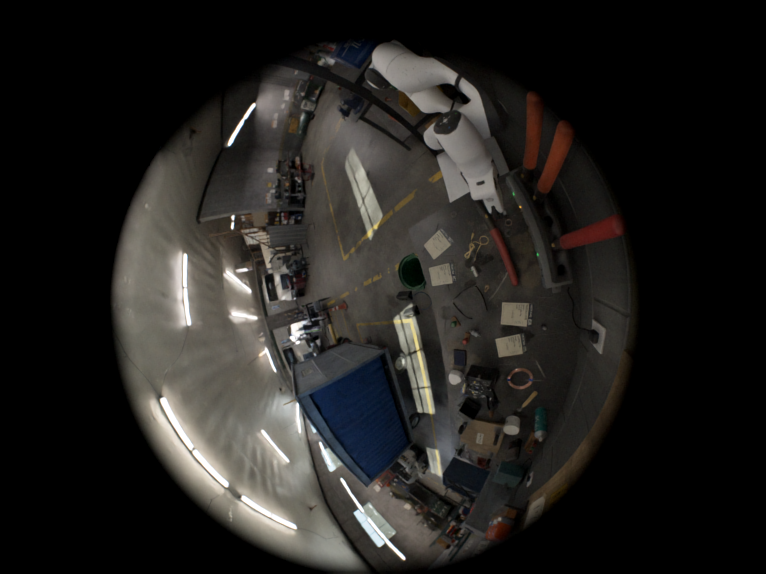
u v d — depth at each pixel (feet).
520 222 0.994
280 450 12.055
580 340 0.559
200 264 8.621
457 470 3.117
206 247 9.740
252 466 5.018
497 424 1.571
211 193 7.197
